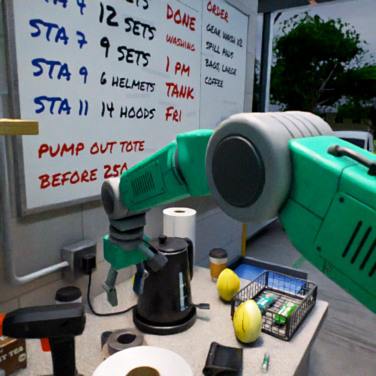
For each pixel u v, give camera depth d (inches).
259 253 155.89
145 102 44.75
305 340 34.22
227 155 12.02
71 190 36.50
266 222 172.68
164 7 45.66
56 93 33.60
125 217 23.73
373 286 9.08
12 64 29.49
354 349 89.40
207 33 55.36
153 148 47.28
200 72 55.00
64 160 35.31
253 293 43.64
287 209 11.05
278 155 10.51
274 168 10.59
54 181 34.60
